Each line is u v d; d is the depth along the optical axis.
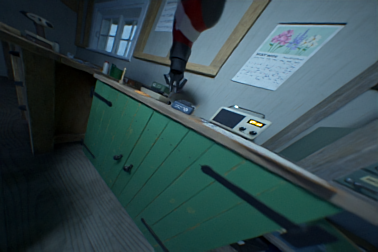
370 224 0.370
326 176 0.222
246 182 0.177
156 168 0.292
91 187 0.492
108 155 0.439
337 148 0.233
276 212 0.157
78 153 0.642
